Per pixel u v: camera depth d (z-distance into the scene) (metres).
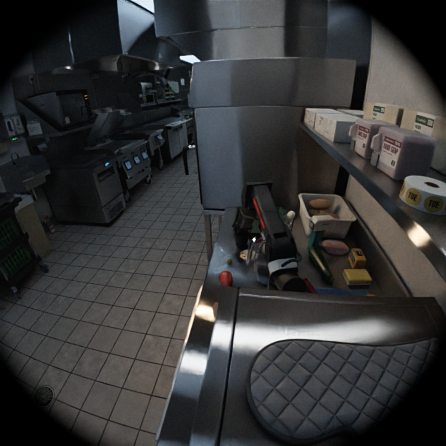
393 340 0.312
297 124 1.166
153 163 5.728
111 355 1.513
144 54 2.760
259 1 1.534
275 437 0.224
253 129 1.218
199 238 2.742
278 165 1.296
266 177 1.344
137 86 4.548
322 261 0.895
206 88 1.148
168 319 1.778
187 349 0.651
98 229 3.022
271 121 1.181
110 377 1.376
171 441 0.446
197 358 0.626
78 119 2.678
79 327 1.709
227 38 1.718
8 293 2.003
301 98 1.098
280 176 1.327
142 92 4.599
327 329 0.343
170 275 2.211
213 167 1.366
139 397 1.273
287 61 1.023
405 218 0.287
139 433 1.094
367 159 0.508
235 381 0.285
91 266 2.362
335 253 0.984
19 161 2.509
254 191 0.697
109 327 1.716
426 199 0.278
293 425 0.215
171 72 7.150
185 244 2.647
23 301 1.925
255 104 1.151
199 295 0.895
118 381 1.355
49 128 2.456
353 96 1.180
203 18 1.660
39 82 2.632
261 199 0.672
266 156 1.281
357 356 0.274
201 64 1.091
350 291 0.804
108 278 2.199
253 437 0.226
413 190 0.293
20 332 1.630
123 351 1.542
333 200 1.261
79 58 2.375
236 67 1.074
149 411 1.204
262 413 0.234
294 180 1.325
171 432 0.464
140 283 2.131
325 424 0.212
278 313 0.376
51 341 1.586
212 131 1.258
